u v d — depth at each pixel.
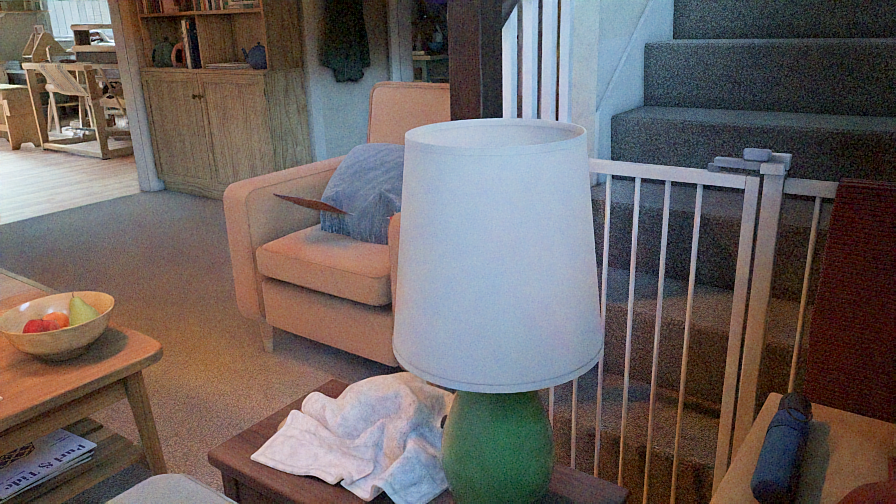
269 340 2.381
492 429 0.653
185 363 2.336
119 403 2.102
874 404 1.124
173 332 2.574
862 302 1.092
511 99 1.678
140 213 4.225
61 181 5.185
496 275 0.556
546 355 0.578
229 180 4.298
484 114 1.536
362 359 2.321
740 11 2.213
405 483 0.743
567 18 1.850
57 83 6.197
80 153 6.169
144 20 4.483
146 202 4.483
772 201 1.132
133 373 1.468
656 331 1.332
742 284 1.203
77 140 6.798
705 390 1.637
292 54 3.981
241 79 3.957
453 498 0.705
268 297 2.223
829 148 1.747
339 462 0.812
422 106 2.303
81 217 4.181
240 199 2.148
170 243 3.625
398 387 0.823
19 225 4.055
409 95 2.339
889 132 1.665
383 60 4.559
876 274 1.070
